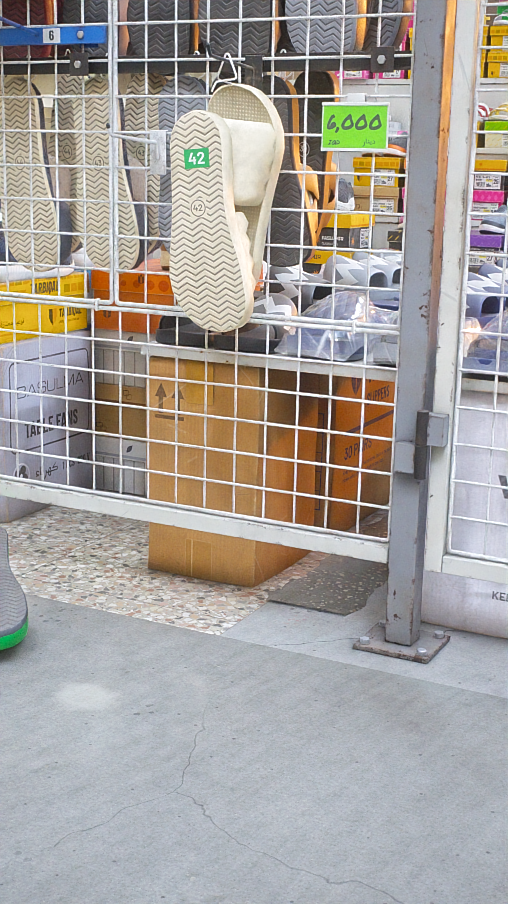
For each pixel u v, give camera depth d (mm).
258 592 1933
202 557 1975
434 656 1699
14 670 1623
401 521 1677
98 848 1212
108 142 1824
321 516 2200
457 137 1544
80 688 1573
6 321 2206
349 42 1628
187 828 1252
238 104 1636
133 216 1826
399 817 1281
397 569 1695
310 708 1530
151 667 1642
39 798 1303
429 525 1668
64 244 1915
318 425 2165
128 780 1345
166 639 1738
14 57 1983
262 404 1882
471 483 1637
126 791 1321
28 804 1291
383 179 3901
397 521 1680
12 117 1899
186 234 1599
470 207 1564
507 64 4086
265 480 1927
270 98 1697
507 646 1740
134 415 2438
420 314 1605
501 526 1732
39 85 4822
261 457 1903
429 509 1663
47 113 4835
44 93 4822
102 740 1435
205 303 1611
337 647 1723
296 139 1705
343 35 1599
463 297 1591
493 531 1739
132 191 1833
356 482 2276
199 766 1379
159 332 1912
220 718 1498
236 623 1803
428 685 1605
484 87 4132
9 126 1906
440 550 1668
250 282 1597
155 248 1959
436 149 1551
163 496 1988
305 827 1258
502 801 1318
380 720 1502
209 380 1900
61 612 1831
